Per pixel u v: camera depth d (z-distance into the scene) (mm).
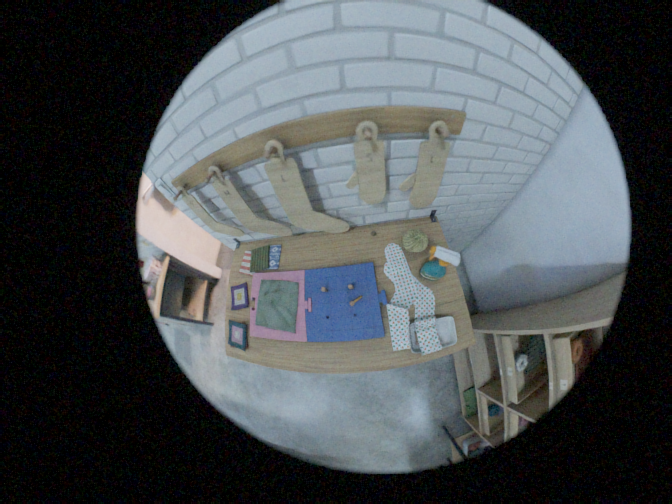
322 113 272
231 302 475
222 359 706
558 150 363
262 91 194
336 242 658
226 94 158
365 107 281
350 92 258
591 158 218
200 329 796
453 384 793
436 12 107
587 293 231
